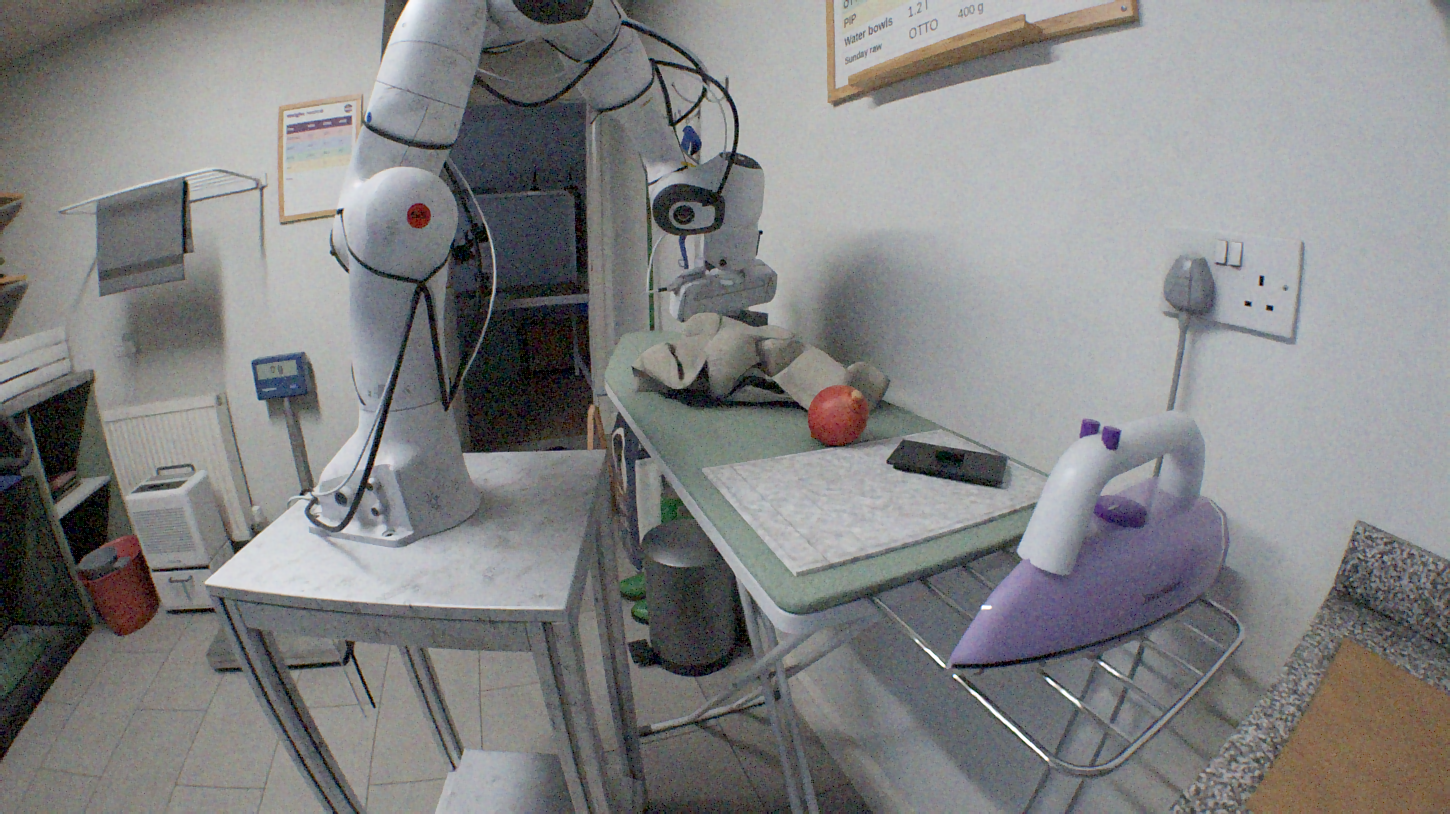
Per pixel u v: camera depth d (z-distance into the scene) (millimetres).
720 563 1402
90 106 1072
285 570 466
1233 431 396
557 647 471
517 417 3767
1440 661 166
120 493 1493
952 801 803
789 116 1107
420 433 554
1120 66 437
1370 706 167
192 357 1557
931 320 802
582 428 3547
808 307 1143
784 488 552
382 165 514
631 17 2318
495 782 837
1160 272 453
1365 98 216
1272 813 141
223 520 1639
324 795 522
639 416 790
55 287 1186
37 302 1149
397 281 476
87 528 1419
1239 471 391
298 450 1765
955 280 743
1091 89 479
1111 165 482
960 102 668
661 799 1074
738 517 503
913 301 835
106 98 1102
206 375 1598
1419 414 221
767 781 1127
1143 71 415
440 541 554
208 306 1545
